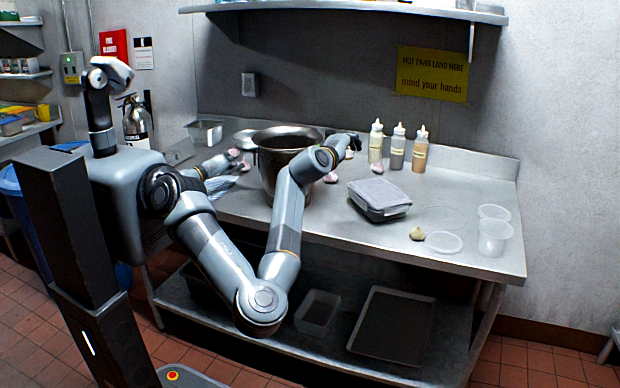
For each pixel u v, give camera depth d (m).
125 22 1.995
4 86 2.763
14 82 2.681
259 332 0.685
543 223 1.586
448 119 1.582
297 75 1.764
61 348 1.811
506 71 1.389
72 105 2.485
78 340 0.939
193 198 0.766
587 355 1.740
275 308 0.677
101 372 0.965
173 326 2.039
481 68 1.429
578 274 1.603
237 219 1.327
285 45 1.719
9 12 2.130
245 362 1.843
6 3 2.109
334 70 1.686
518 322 1.847
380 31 1.529
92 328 0.832
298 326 1.662
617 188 1.377
